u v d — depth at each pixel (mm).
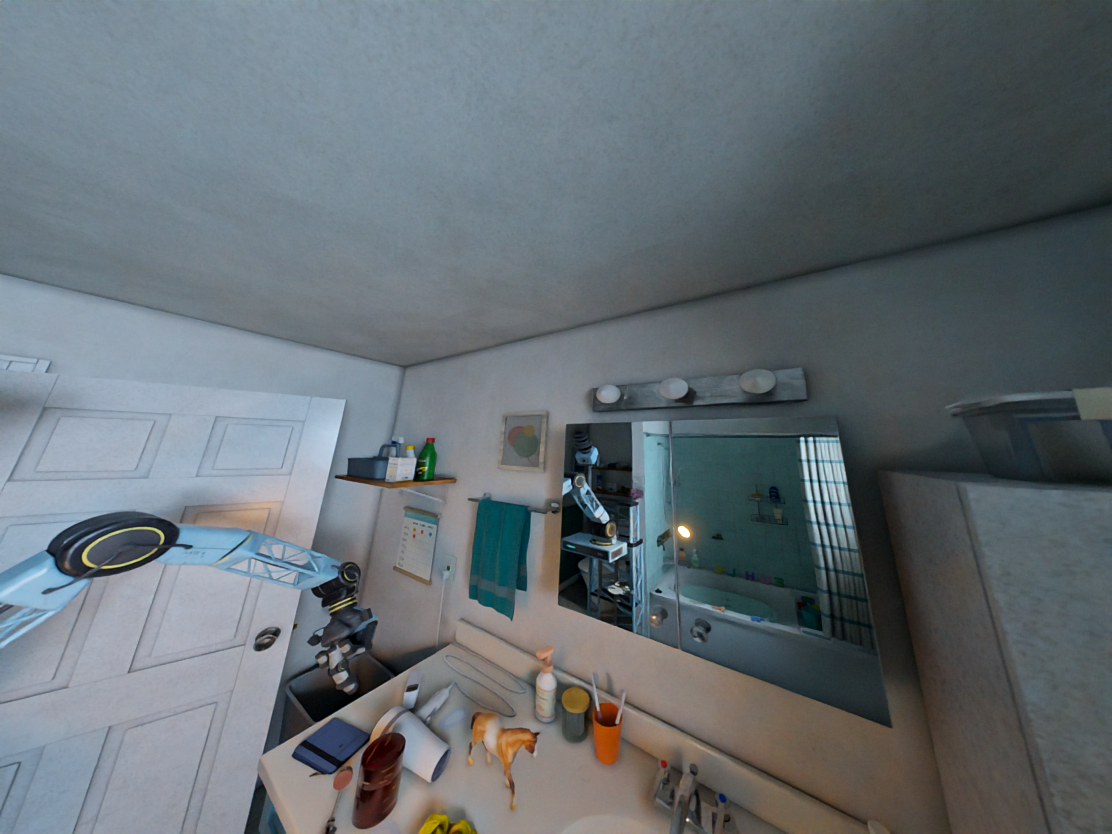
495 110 436
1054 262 590
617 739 727
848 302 752
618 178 540
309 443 1205
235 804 947
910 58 368
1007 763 332
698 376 908
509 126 457
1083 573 296
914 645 555
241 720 984
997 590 321
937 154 484
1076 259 577
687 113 434
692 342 943
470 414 1446
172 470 998
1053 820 279
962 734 422
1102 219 571
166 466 993
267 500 1110
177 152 511
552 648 883
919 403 645
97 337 1032
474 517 1274
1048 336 573
